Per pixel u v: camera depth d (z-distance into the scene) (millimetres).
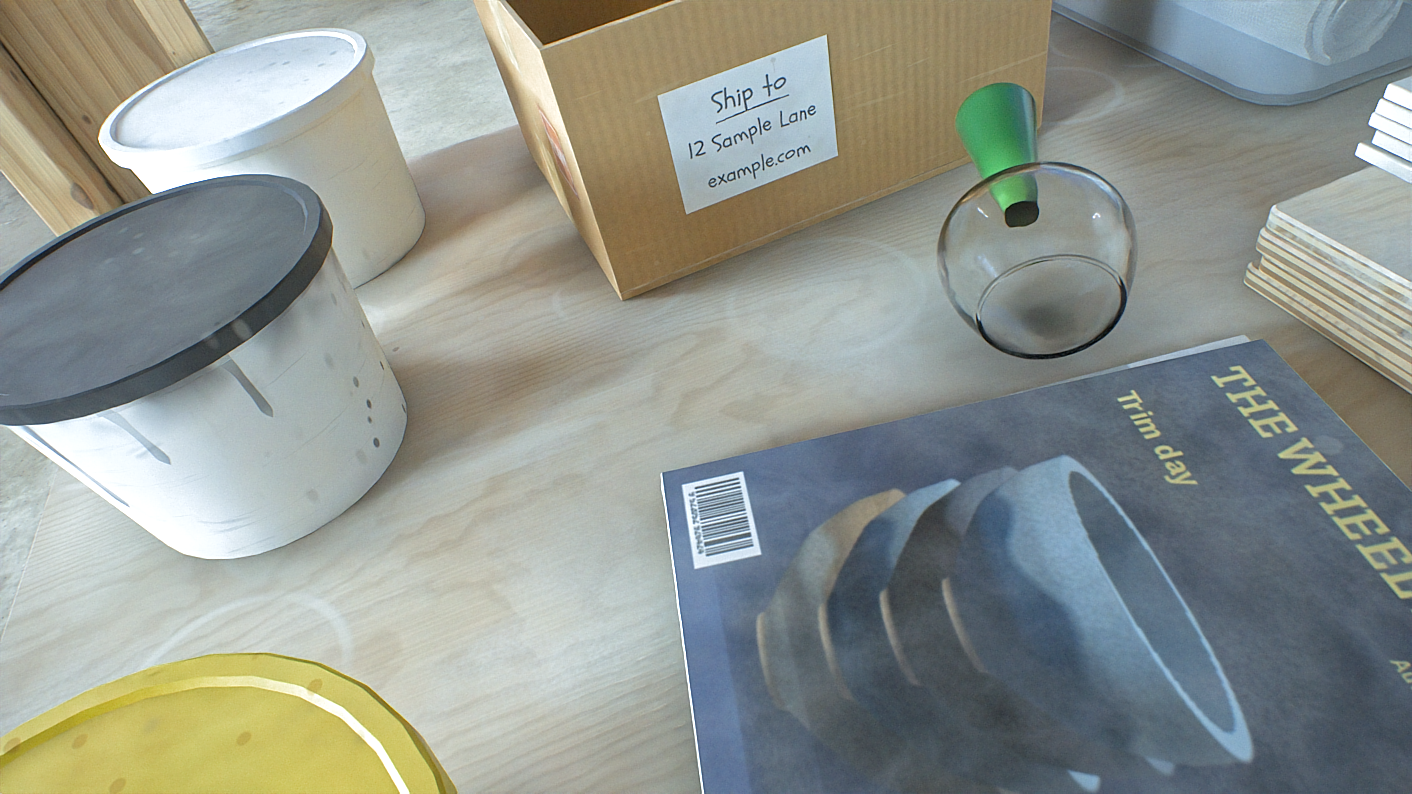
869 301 486
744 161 501
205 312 364
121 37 659
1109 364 418
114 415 351
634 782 316
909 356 448
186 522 408
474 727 344
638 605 370
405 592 399
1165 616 303
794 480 378
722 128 482
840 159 526
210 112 536
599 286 545
